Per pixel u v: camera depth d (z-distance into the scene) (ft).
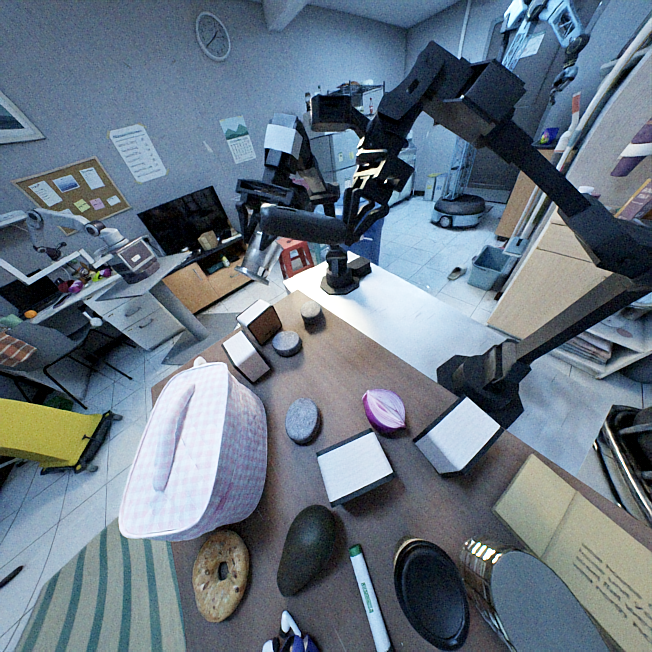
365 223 0.818
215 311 6.302
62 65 2.957
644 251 0.478
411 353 1.944
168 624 1.803
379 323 2.307
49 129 3.173
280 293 6.344
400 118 0.620
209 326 5.715
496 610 0.444
